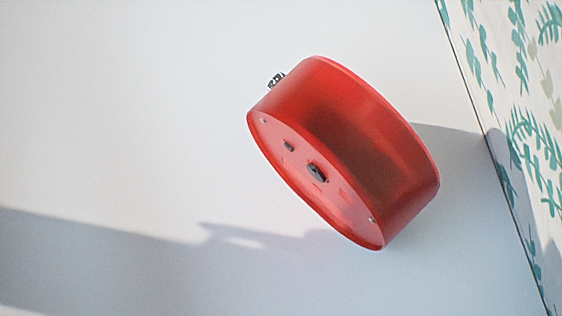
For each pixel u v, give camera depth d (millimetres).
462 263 999
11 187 1019
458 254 1001
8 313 993
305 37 1049
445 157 1021
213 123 1031
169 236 1007
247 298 994
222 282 997
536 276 993
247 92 1037
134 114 1033
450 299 992
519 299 991
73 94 1038
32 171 1022
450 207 1011
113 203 1014
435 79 1038
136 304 994
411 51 1045
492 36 933
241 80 1040
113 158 1024
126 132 1029
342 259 1001
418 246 1003
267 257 1002
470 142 1024
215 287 996
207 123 1031
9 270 1001
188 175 1020
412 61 1043
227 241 1006
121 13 1056
